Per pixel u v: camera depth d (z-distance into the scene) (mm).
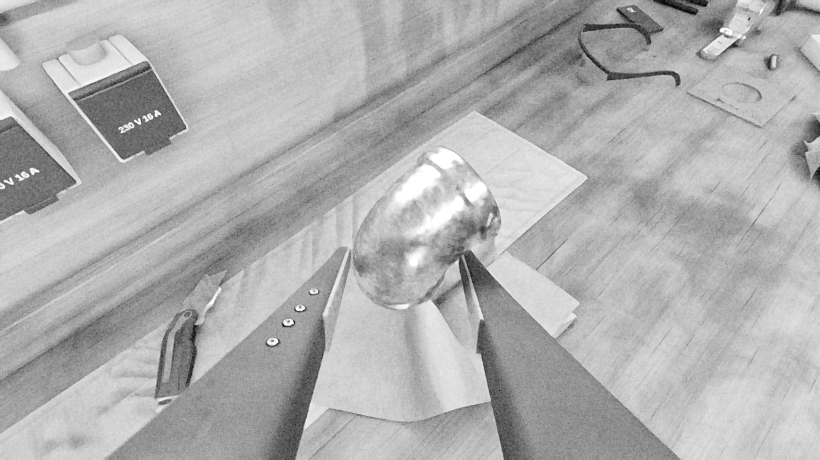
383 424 420
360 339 464
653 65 759
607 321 478
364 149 649
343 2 508
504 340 108
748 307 484
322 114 589
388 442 411
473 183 130
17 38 330
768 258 521
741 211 564
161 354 445
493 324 115
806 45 756
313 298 126
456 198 130
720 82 720
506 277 429
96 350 474
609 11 872
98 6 352
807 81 720
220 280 508
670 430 411
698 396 429
